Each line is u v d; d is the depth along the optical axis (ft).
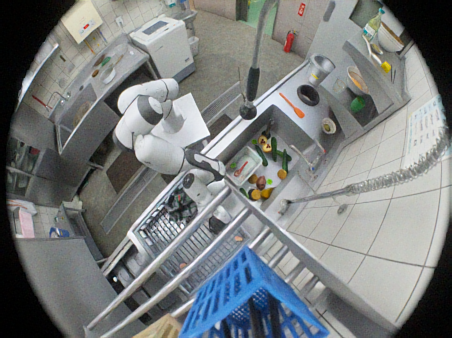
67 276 0.897
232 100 6.530
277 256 0.756
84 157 4.553
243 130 3.399
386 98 1.309
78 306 0.754
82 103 4.349
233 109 6.429
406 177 0.505
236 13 7.430
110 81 3.920
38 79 1.897
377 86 1.330
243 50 7.267
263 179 3.902
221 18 8.210
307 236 1.712
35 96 2.149
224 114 6.374
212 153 3.285
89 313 0.816
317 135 3.345
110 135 6.373
